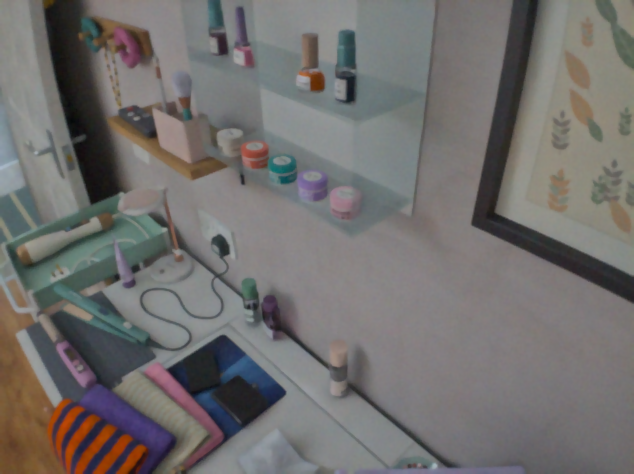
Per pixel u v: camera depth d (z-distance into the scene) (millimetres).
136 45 1038
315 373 1046
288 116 808
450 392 812
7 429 1713
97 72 1369
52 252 1337
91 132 1632
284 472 867
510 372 693
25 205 3009
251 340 1121
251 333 1138
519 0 439
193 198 1241
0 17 1483
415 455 897
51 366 1045
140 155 1357
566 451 674
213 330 1146
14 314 2232
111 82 1319
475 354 730
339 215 629
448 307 729
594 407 607
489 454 806
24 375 1943
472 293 682
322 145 776
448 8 528
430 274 726
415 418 923
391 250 768
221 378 1034
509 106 495
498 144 522
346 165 754
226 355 1084
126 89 1261
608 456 618
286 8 704
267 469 859
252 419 955
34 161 1824
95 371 1041
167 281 1271
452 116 584
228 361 1070
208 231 1238
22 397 1850
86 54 1381
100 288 1736
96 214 1478
